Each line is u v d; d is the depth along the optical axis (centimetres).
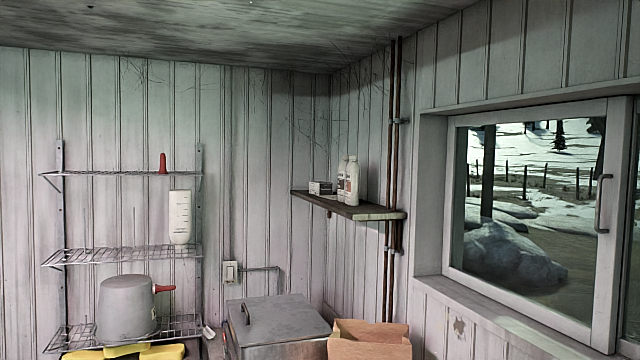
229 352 156.1
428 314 135.5
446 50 126.2
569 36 85.8
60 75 183.6
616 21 76.7
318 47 165.2
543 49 92.3
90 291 193.7
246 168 212.8
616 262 87.9
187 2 117.5
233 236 213.7
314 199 180.4
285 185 220.5
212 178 208.2
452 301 121.8
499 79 105.1
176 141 201.4
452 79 123.4
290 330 155.4
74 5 122.3
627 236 88.3
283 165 219.4
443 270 144.9
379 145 168.2
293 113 219.0
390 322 151.8
